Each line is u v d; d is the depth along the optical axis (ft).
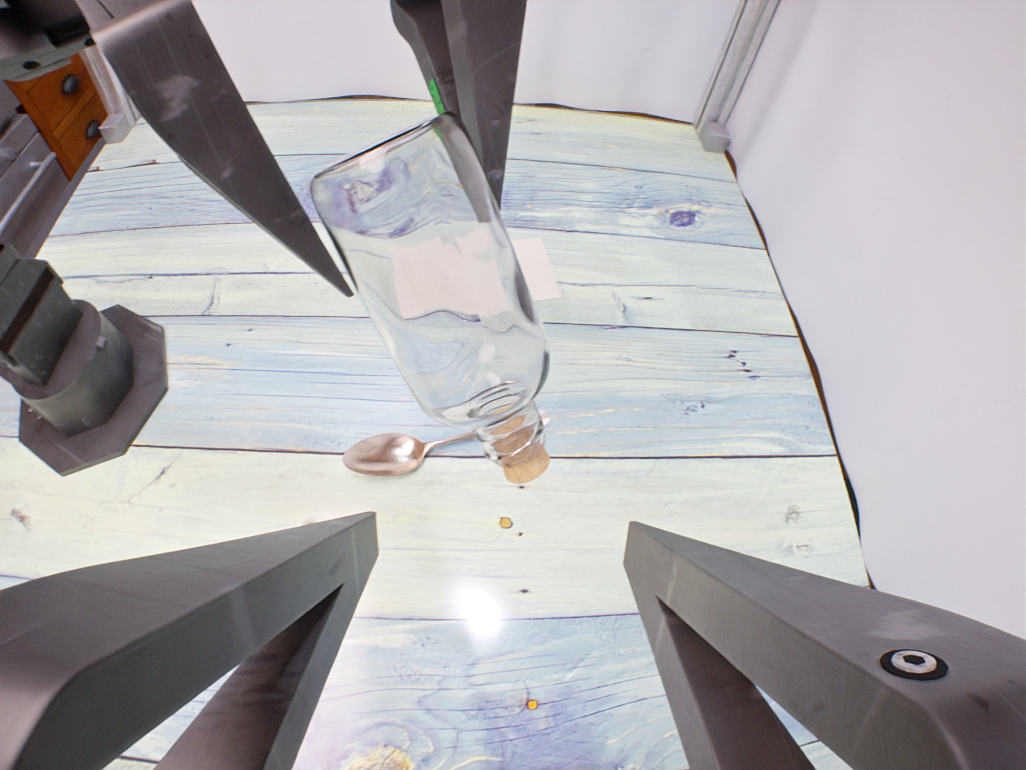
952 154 1.280
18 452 1.483
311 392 1.753
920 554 1.408
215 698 0.209
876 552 1.599
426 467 1.671
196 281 1.930
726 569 0.226
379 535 1.548
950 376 1.350
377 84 2.602
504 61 0.374
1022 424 1.083
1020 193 1.061
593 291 2.105
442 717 1.317
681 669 0.243
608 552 1.599
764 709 0.219
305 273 2.000
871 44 1.532
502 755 1.282
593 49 2.460
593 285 2.121
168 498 1.508
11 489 1.416
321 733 1.251
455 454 1.704
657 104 2.774
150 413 1.627
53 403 1.364
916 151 1.423
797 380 2.007
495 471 1.691
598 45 2.439
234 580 0.181
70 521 1.410
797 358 2.063
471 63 0.363
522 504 1.646
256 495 1.557
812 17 1.841
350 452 1.600
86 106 4.295
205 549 0.209
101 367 1.470
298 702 0.222
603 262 2.191
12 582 1.275
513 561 1.556
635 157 2.594
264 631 0.194
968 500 1.233
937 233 1.380
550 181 2.416
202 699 1.238
